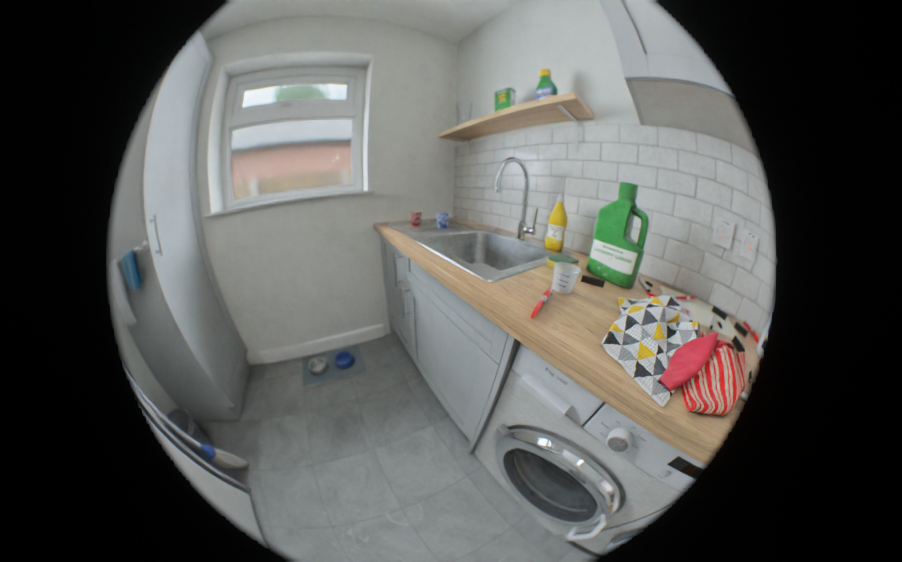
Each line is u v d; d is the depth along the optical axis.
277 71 0.627
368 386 1.032
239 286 0.824
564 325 0.290
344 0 0.416
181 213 0.411
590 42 0.356
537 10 0.429
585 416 0.239
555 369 0.304
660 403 0.108
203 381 0.406
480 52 0.853
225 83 0.422
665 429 0.083
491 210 1.132
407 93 1.004
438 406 0.940
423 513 0.389
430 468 0.601
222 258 0.726
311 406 0.817
